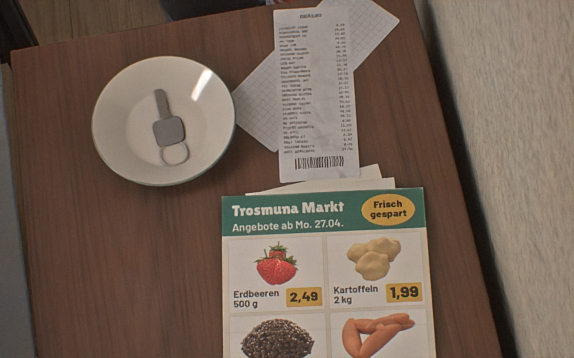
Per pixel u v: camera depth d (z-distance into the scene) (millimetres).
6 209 1533
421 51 929
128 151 897
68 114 924
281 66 929
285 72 927
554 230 672
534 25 633
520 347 834
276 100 918
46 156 910
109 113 902
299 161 897
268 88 922
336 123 908
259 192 885
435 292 852
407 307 843
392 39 935
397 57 928
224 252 867
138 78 912
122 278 868
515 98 712
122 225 885
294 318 845
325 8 947
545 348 750
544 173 672
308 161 896
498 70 746
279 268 860
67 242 882
